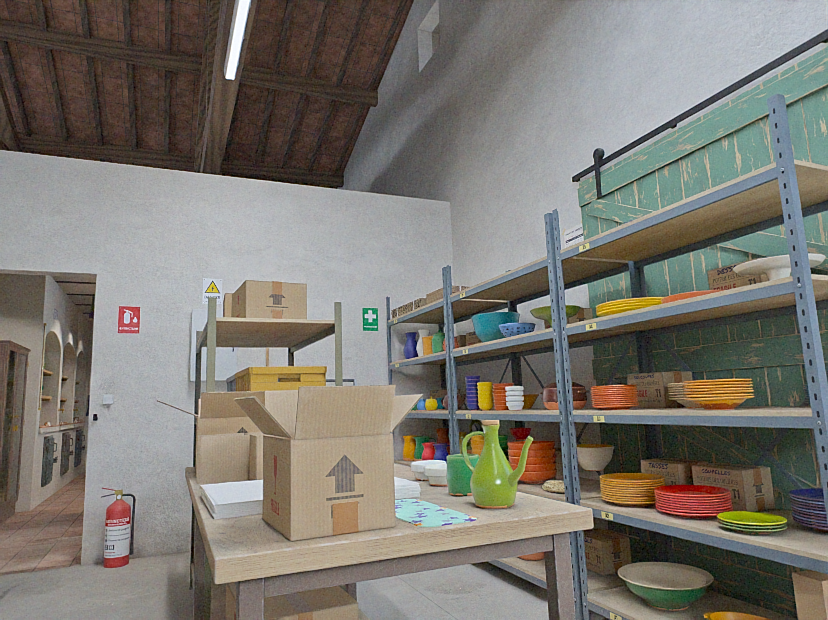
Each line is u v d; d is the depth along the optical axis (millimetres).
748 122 2672
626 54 3507
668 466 2647
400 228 5424
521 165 4534
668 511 2268
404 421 5130
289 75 7370
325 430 1035
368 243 5270
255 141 8389
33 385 6595
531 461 3246
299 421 1011
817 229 2390
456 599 3056
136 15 6381
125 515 4004
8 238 4162
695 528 2101
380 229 5341
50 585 3568
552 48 4204
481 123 5150
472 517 1122
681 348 2982
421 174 6368
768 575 2518
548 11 4264
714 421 2041
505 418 3302
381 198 5397
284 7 6561
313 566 948
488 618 2774
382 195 5406
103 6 6233
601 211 3572
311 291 4986
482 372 5000
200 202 4737
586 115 3833
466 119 5419
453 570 3580
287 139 8450
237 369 4640
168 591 3366
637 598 2580
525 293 3953
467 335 4465
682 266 3017
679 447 2999
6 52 6475
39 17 6169
